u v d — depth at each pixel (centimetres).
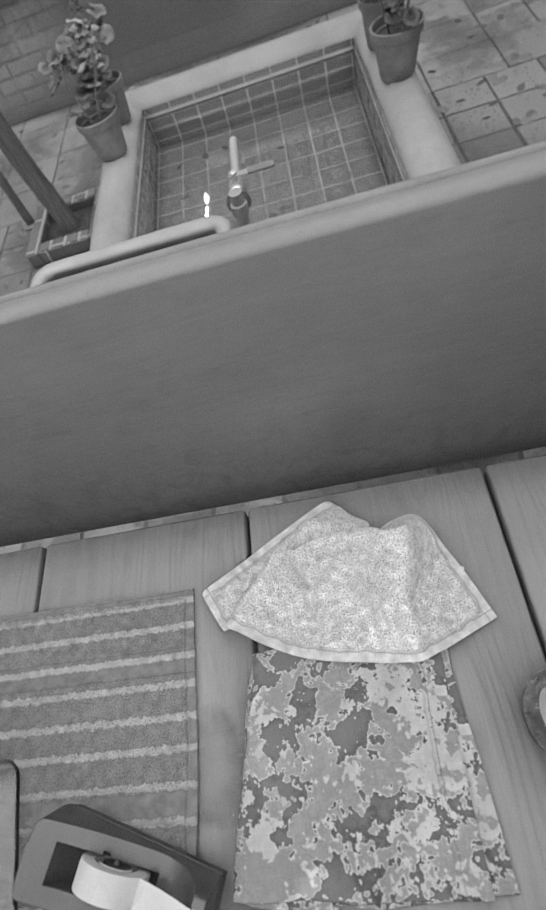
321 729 42.3
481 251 30.9
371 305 33.9
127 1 265.6
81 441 44.6
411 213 28.5
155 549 57.5
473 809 39.0
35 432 43.0
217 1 268.1
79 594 57.2
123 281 31.4
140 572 56.6
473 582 47.4
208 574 54.4
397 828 39.4
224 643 50.5
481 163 28.9
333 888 37.5
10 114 305.0
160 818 44.0
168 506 56.1
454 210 28.5
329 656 45.0
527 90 200.3
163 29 276.2
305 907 38.8
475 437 48.6
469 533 49.6
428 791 40.2
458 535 49.8
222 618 51.1
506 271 32.3
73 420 42.0
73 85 294.8
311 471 51.9
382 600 44.5
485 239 30.2
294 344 36.5
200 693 48.7
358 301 33.6
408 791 40.5
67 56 156.6
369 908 37.5
